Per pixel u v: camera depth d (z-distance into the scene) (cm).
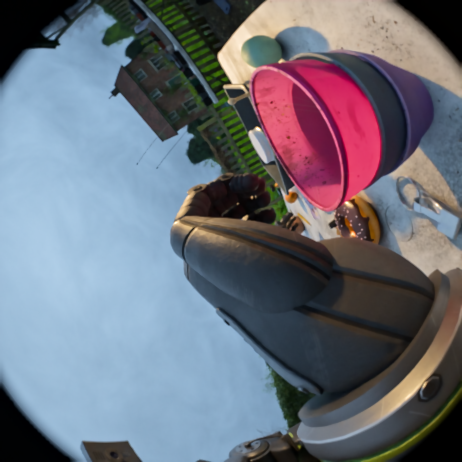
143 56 691.3
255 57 12.4
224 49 24.6
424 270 9.6
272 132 10.2
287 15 5.5
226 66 34.0
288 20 6.2
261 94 7.4
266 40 9.9
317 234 58.1
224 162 1908.9
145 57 705.9
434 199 6.4
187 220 5.3
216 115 219.4
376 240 17.3
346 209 20.0
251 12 43.6
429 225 7.9
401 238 13.4
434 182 5.8
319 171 10.0
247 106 43.5
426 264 9.2
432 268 8.2
